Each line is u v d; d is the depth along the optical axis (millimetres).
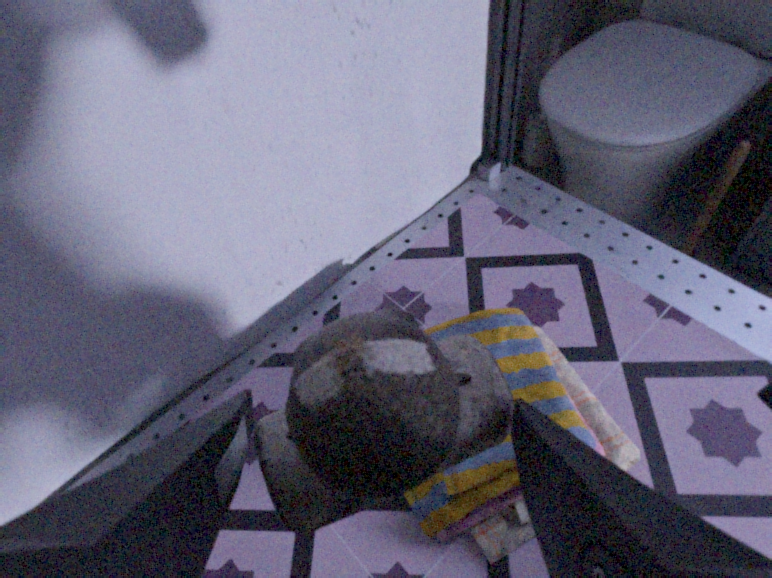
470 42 457
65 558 63
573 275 481
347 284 510
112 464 425
